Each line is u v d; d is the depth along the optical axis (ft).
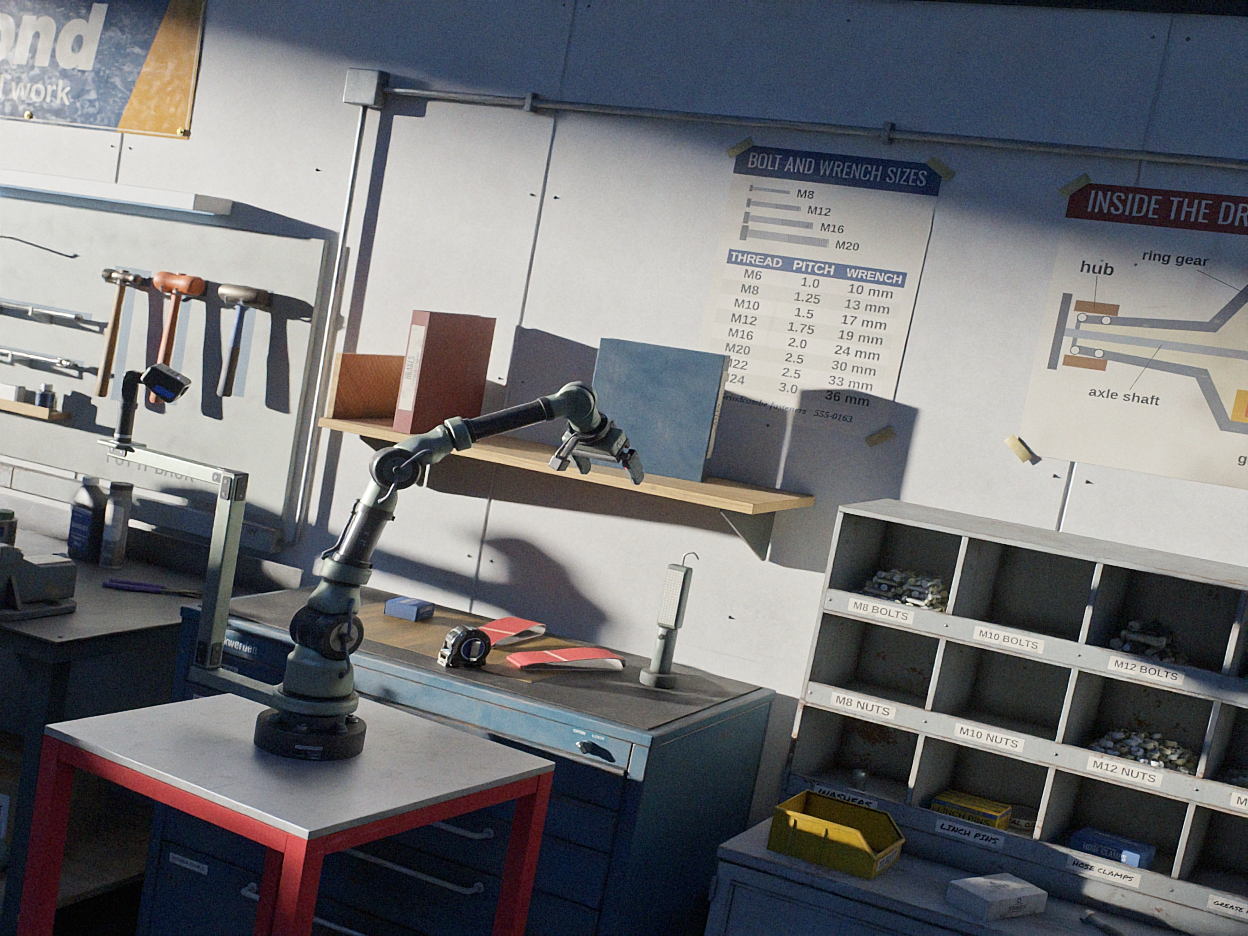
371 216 12.367
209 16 12.984
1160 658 9.201
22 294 13.962
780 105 10.821
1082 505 10.050
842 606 9.730
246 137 12.875
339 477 12.627
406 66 12.155
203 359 13.083
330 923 10.291
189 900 10.984
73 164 13.728
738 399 11.060
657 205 11.269
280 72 12.691
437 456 8.533
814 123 10.625
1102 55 9.862
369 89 12.137
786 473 10.932
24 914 8.500
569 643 11.266
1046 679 10.020
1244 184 9.532
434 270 12.132
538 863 9.710
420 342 11.099
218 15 12.942
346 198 12.360
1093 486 10.014
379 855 10.242
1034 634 9.216
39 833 8.416
